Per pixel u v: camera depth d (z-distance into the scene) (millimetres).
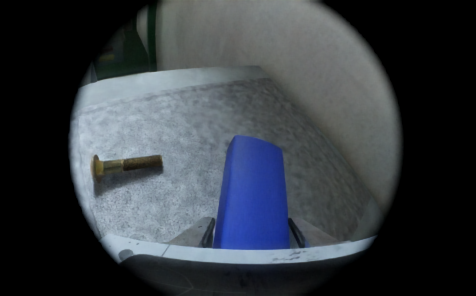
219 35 424
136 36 1286
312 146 215
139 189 114
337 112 248
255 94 240
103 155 117
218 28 416
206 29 463
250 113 210
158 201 114
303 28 240
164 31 774
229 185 109
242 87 239
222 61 456
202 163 145
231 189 107
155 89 183
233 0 332
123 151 126
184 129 160
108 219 95
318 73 251
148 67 1084
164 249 53
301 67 272
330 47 219
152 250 51
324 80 247
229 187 108
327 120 268
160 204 114
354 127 233
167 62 888
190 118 171
